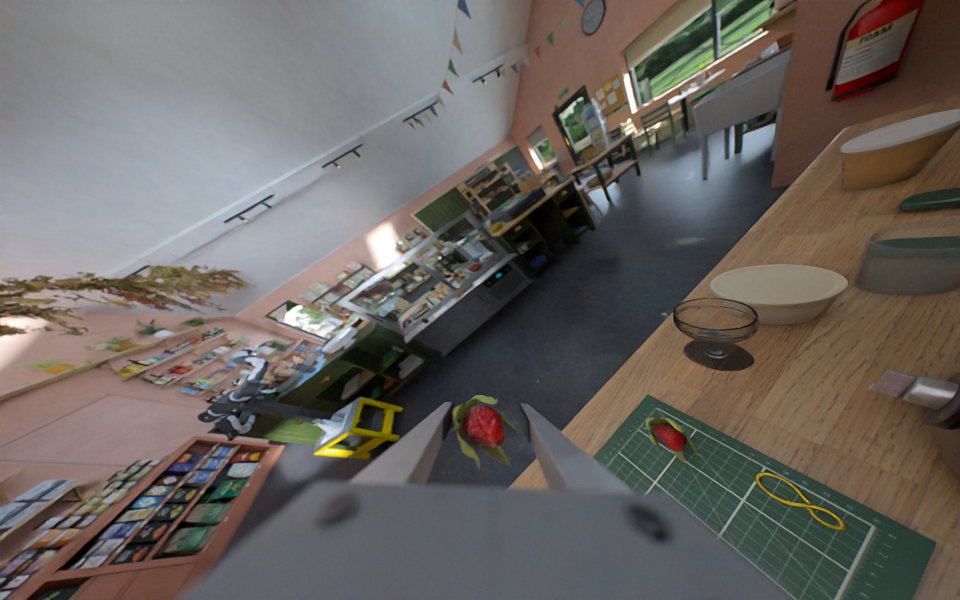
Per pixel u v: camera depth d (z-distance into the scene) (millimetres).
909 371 196
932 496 151
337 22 2441
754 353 267
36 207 2093
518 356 1527
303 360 1830
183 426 2502
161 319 3576
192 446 2057
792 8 949
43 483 1594
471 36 3495
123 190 2365
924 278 237
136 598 1278
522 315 1919
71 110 1842
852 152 331
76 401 2159
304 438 1625
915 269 247
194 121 2319
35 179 1978
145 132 2170
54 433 1906
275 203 3502
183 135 2343
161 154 2345
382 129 3645
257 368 1232
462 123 4775
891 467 167
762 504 183
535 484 286
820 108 1088
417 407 1708
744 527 179
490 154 6205
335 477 1589
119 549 1380
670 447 226
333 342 1510
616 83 3951
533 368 1362
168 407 2575
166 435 2344
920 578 134
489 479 985
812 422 203
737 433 224
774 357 254
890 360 207
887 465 168
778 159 1322
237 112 2471
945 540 139
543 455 92
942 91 888
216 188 2870
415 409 1702
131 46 1800
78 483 1663
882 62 852
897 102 962
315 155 3343
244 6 1994
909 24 779
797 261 325
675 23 3115
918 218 283
